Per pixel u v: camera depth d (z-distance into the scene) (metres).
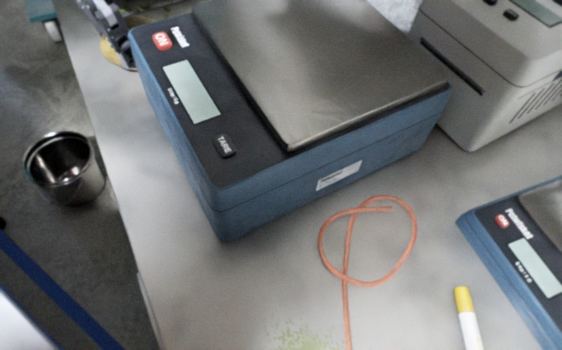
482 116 0.452
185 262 0.399
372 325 0.375
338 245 0.420
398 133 0.418
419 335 0.373
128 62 0.491
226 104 0.379
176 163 0.467
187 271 0.394
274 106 0.365
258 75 0.387
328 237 0.425
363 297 0.390
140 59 0.413
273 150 0.351
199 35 0.436
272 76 0.388
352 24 0.444
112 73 0.547
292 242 0.419
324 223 0.428
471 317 0.370
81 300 1.216
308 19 0.445
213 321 0.368
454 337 0.374
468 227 0.424
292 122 0.355
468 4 0.429
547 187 0.438
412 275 0.406
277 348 0.358
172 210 0.432
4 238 1.099
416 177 0.478
